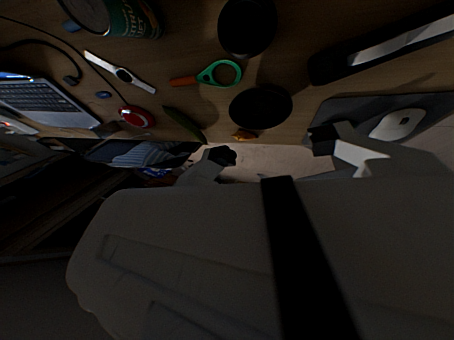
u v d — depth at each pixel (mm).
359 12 179
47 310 1087
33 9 233
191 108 373
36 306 1107
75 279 59
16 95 427
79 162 2890
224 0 189
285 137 415
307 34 205
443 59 205
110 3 150
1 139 1406
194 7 200
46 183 2416
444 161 1094
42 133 679
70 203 2069
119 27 169
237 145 1368
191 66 275
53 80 365
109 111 442
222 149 84
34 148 1616
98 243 67
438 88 239
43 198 2139
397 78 236
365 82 249
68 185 2341
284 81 271
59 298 1246
